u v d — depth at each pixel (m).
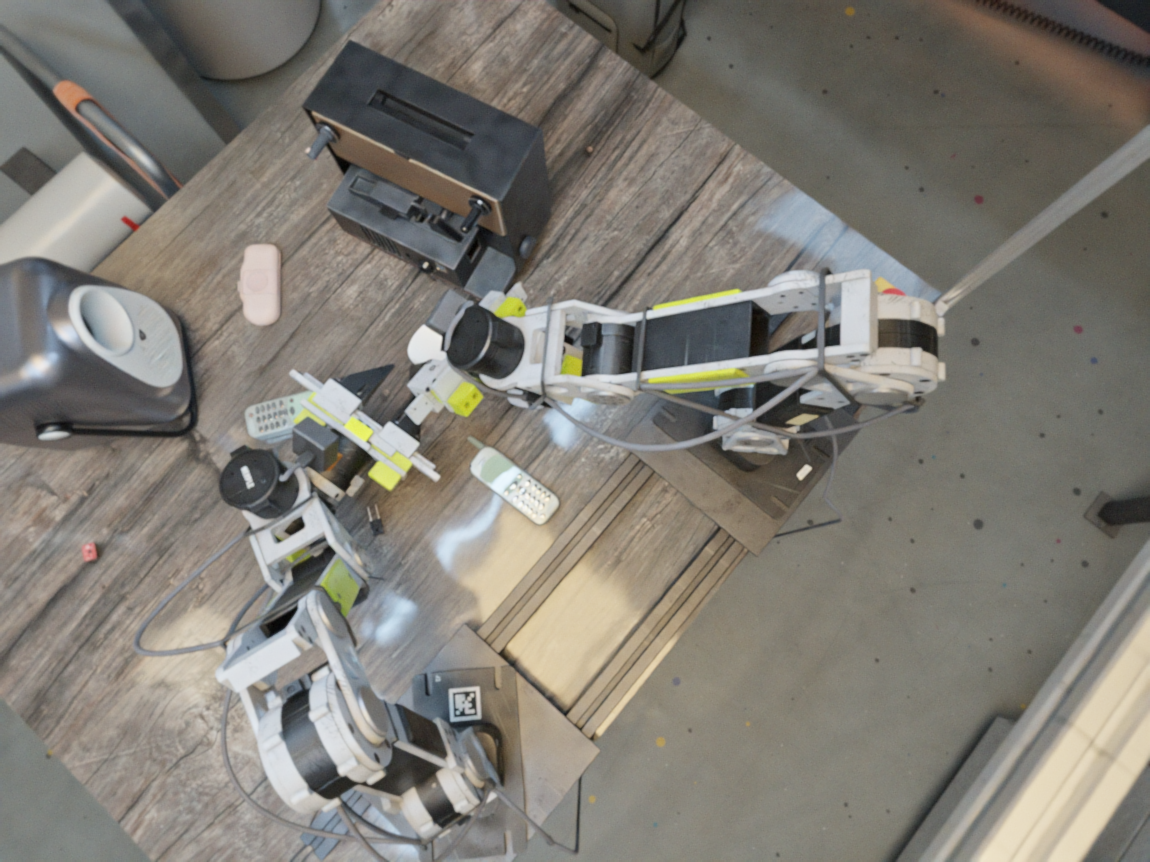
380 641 0.968
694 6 2.062
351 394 0.826
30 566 0.997
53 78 1.127
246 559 0.994
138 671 0.966
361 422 0.816
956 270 1.883
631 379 0.652
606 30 1.787
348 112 0.866
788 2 2.059
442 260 0.970
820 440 0.956
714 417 0.837
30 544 1.004
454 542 0.993
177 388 0.958
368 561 0.791
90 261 1.310
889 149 1.959
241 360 1.053
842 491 1.770
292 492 0.746
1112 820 1.154
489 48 1.154
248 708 0.558
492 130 0.859
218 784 0.935
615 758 1.654
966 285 0.980
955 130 1.966
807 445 0.955
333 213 1.002
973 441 1.790
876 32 2.034
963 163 1.946
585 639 0.964
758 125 1.981
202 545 0.999
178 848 0.921
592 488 1.005
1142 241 1.890
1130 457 1.775
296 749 0.527
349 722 0.538
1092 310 1.854
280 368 1.050
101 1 1.373
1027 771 0.190
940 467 1.778
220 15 1.813
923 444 1.791
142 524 1.006
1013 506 1.755
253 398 1.041
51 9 1.317
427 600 0.978
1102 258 1.883
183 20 1.809
